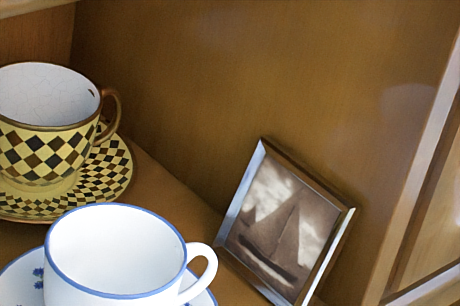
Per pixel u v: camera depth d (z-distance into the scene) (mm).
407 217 559
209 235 633
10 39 677
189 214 645
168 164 673
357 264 575
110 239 552
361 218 564
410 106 519
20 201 614
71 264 549
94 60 699
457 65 504
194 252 528
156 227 542
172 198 655
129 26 662
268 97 589
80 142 602
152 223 542
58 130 586
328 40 545
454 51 494
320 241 573
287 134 586
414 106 517
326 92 556
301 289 583
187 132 650
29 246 598
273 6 567
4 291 546
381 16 516
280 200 589
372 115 538
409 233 582
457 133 543
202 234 633
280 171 588
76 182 638
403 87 519
